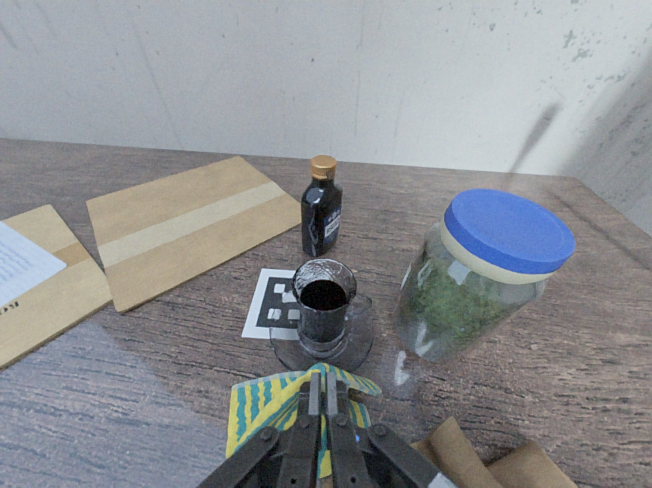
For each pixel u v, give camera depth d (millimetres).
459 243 174
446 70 478
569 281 347
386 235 402
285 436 123
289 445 113
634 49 435
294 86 518
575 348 278
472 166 609
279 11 437
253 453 109
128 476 192
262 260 354
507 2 407
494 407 234
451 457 171
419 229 415
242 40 470
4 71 542
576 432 223
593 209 476
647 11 402
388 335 281
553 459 209
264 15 443
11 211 410
